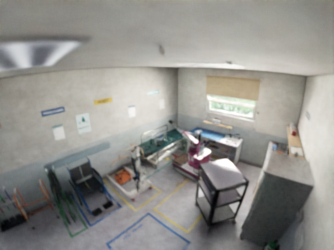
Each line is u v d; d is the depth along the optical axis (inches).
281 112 123.52
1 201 61.18
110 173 140.80
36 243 58.54
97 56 44.29
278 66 61.07
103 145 128.11
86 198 106.83
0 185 62.35
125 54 45.64
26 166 77.81
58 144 96.84
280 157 67.01
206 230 84.13
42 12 8.65
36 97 79.03
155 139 157.13
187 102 195.20
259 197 61.11
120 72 129.27
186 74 185.71
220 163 95.12
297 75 106.00
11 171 68.95
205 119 183.44
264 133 139.12
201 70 170.78
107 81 121.23
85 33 17.58
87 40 20.15
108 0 9.45
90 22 13.75
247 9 10.58
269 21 12.23
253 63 63.86
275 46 22.85
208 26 17.11
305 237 32.14
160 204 108.20
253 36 19.11
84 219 86.56
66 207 93.50
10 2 5.75
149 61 81.59
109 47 30.78
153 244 74.72
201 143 170.57
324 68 36.21
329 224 23.39
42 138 86.37
